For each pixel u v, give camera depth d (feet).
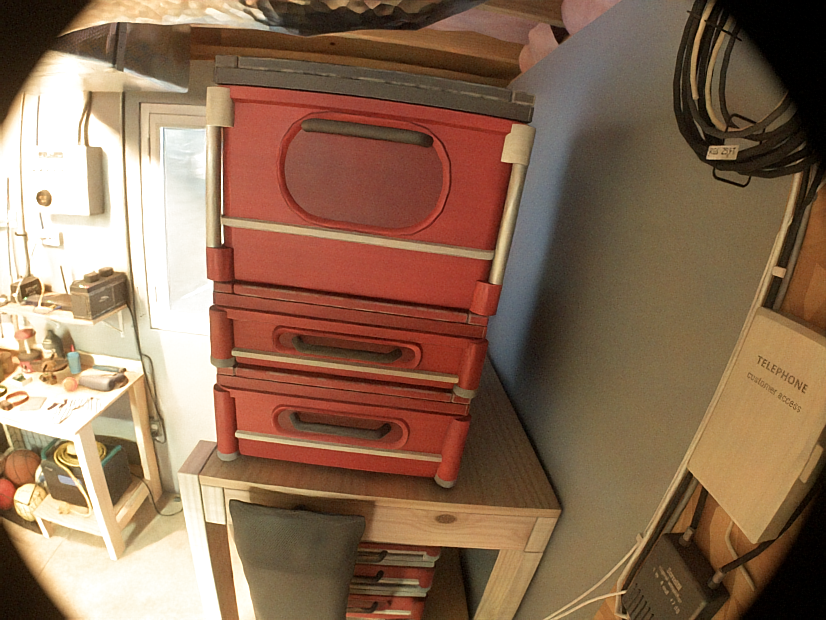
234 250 1.714
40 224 5.451
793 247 0.921
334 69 1.438
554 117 2.955
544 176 3.068
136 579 5.557
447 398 1.947
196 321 6.118
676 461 1.371
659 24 1.641
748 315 1.062
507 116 1.495
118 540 5.811
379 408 1.959
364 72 1.442
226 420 1.976
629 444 1.670
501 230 1.646
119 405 6.628
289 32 1.542
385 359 1.776
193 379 6.447
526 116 1.493
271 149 1.559
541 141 3.203
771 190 1.062
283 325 1.828
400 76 1.447
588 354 2.130
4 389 5.142
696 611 0.945
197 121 5.074
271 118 1.514
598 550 1.755
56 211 5.069
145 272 5.790
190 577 5.825
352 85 1.459
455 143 1.547
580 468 2.048
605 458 1.836
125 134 5.055
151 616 5.064
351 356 1.769
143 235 5.602
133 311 5.944
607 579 1.640
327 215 1.651
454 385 1.942
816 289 0.846
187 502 2.037
